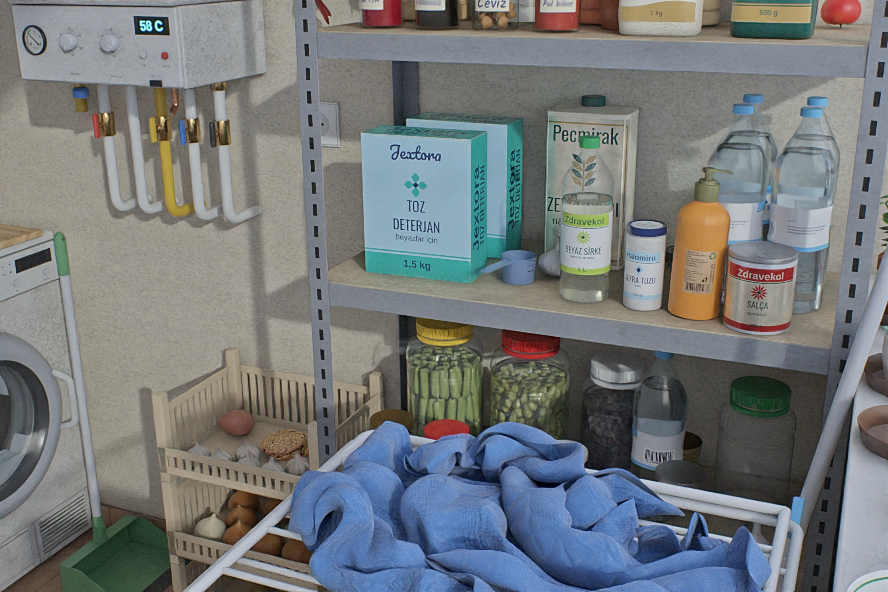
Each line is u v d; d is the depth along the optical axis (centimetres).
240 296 235.0
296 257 225.5
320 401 185.2
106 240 246.1
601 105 176.9
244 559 104.7
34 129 244.4
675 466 172.0
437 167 170.9
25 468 246.5
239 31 202.7
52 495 259.9
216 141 209.2
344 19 203.4
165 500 220.9
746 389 178.1
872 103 133.8
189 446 227.2
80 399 243.5
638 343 157.4
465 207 171.3
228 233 230.9
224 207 214.1
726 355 152.4
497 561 91.5
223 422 231.0
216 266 235.2
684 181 186.3
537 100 192.6
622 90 185.7
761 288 148.5
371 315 222.3
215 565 101.0
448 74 198.2
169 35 186.5
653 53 143.2
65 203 247.7
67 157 243.0
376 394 221.7
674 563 91.7
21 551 252.5
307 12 162.3
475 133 172.4
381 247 179.5
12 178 252.1
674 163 186.0
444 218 173.3
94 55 194.7
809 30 140.5
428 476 106.0
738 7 142.9
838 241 178.8
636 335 157.1
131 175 236.9
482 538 100.4
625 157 175.0
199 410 229.1
